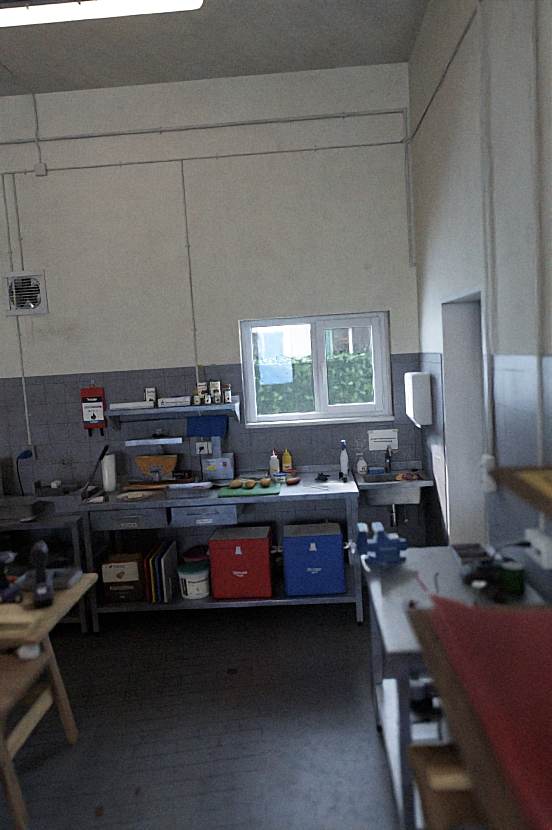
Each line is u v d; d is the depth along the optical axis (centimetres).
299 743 287.1
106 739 299.5
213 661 369.3
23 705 334.2
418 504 462.3
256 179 443.3
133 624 428.2
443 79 333.2
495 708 117.9
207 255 450.3
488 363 273.7
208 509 397.0
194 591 412.9
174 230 449.5
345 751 279.4
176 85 439.0
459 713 128.0
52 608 259.0
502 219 249.7
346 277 447.6
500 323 259.9
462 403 375.8
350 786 256.9
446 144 334.8
